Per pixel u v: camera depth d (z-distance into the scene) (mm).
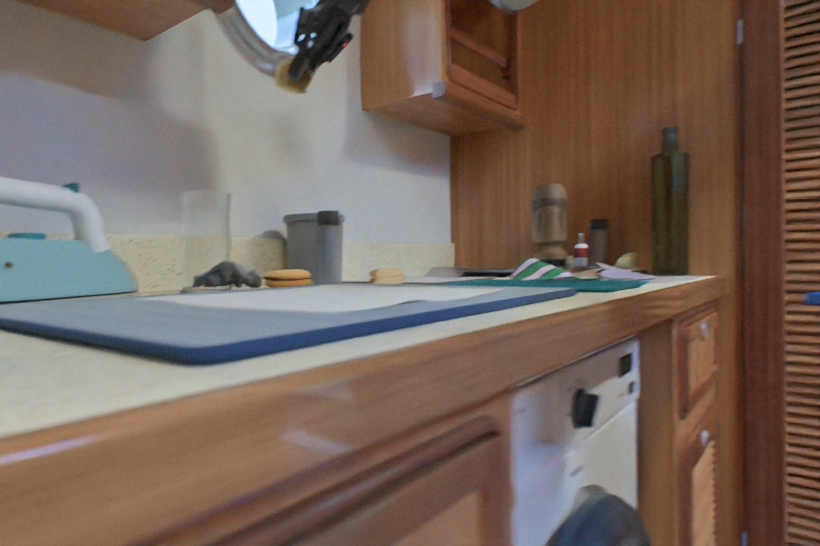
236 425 181
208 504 173
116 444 150
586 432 684
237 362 256
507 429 403
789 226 1089
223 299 544
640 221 1270
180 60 930
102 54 829
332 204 1217
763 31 1108
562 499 631
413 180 1459
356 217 1279
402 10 1213
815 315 1069
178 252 908
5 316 403
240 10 995
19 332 366
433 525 313
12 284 575
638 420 889
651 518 878
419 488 294
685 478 877
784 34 1088
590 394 660
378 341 315
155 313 411
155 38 895
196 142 953
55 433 142
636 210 1276
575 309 447
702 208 1190
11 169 735
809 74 1106
